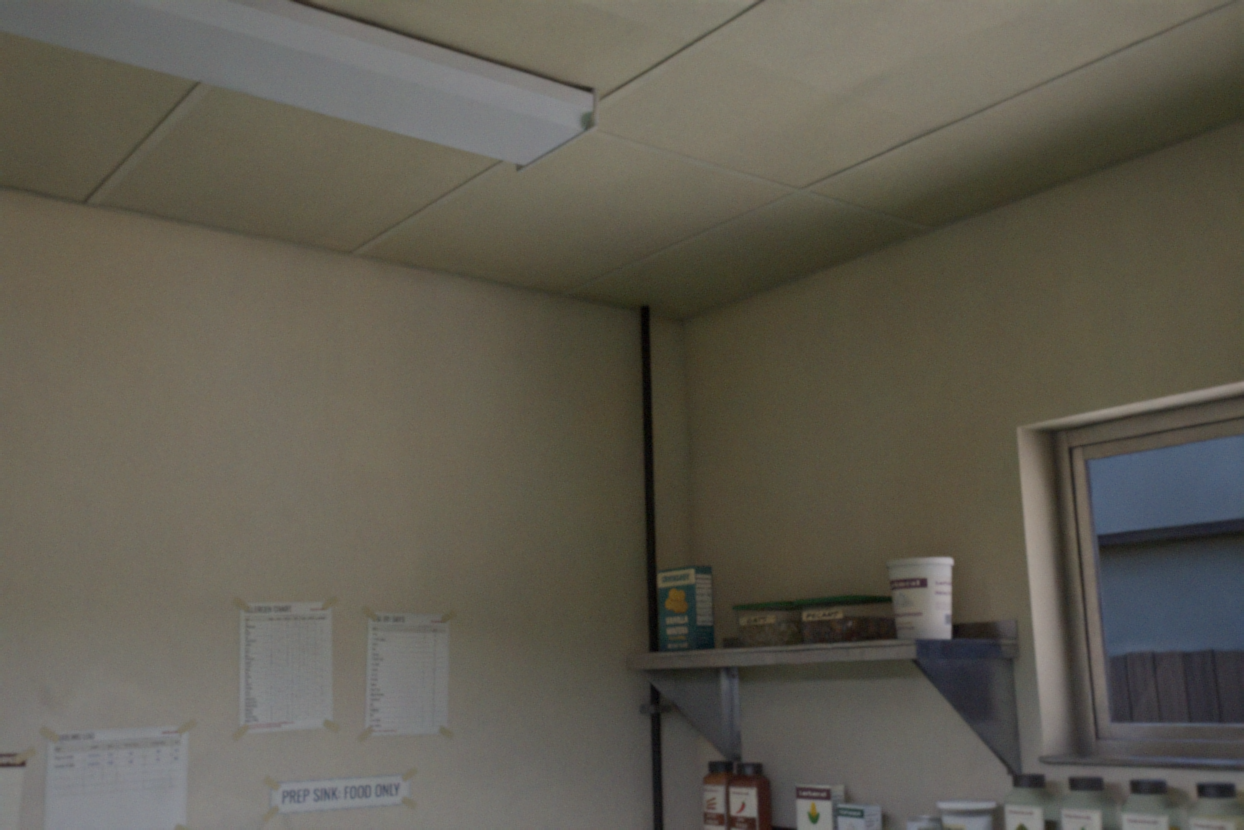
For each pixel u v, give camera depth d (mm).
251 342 2991
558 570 3387
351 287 3171
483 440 3320
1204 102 2431
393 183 2735
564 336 3533
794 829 3236
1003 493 2856
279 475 2975
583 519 3464
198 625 2805
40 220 2756
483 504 3286
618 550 3515
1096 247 2737
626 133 2513
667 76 2281
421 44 2110
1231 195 2512
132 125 2431
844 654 2732
